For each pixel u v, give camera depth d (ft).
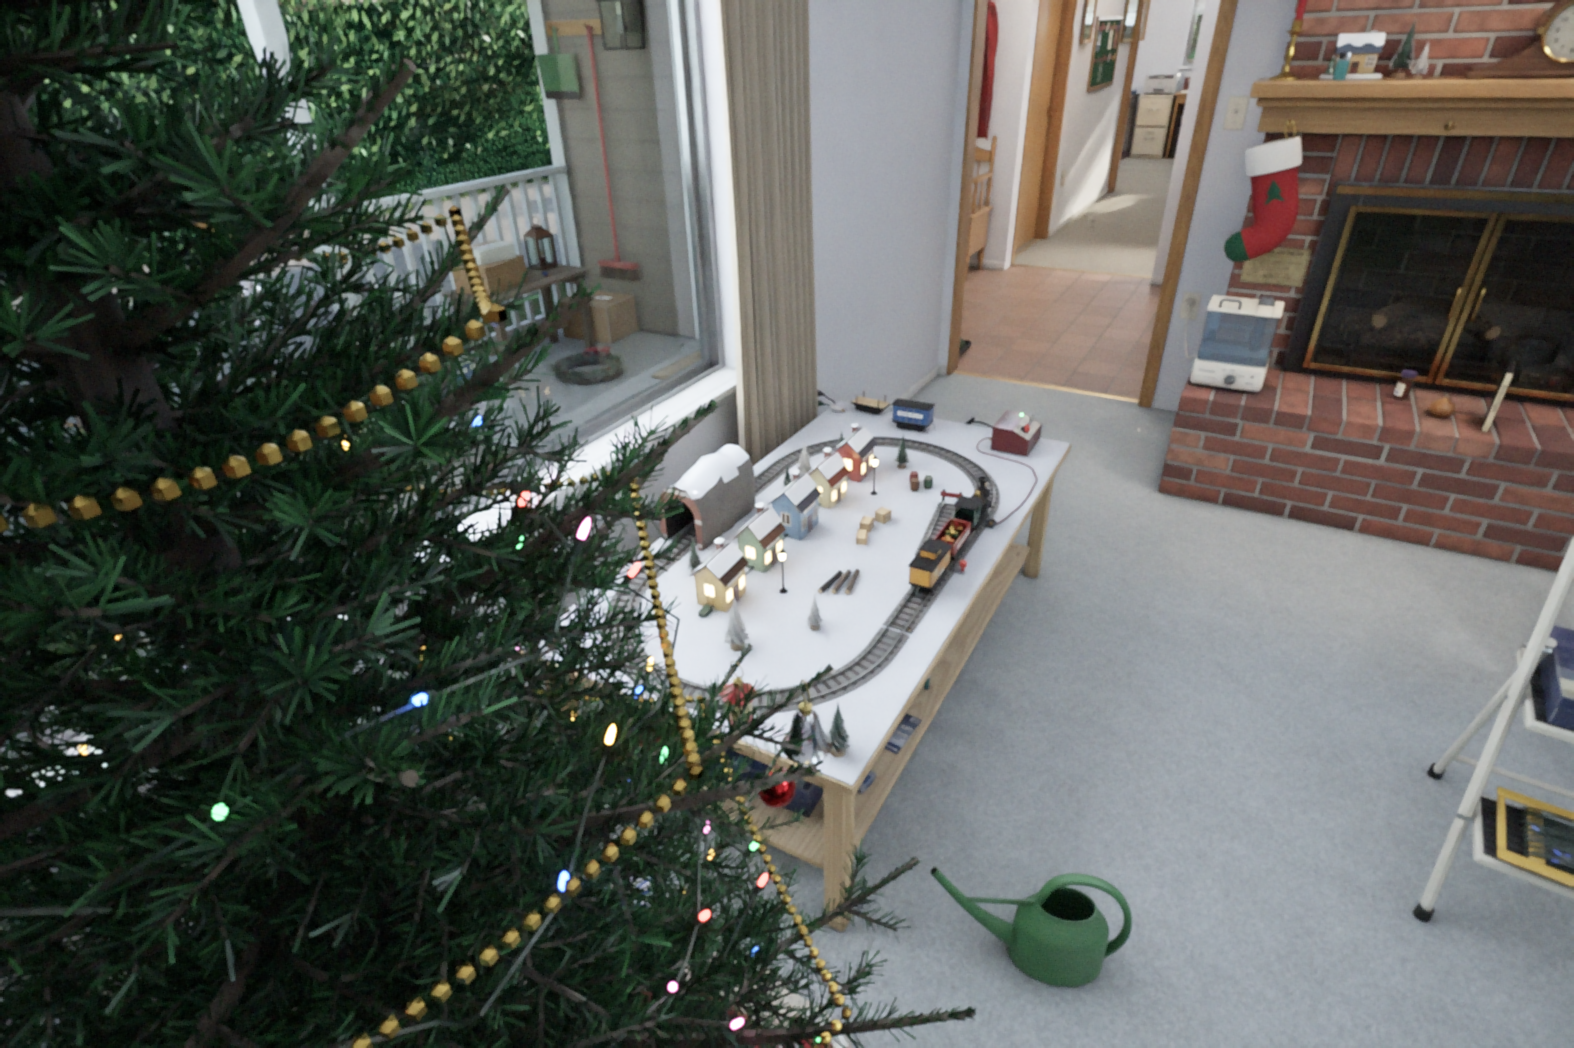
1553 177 8.250
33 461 1.216
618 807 1.804
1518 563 8.719
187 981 1.994
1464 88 7.773
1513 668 7.371
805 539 6.746
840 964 5.229
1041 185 21.904
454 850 1.558
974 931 5.391
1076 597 8.481
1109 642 7.851
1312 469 9.294
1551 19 7.428
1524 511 8.468
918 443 8.204
